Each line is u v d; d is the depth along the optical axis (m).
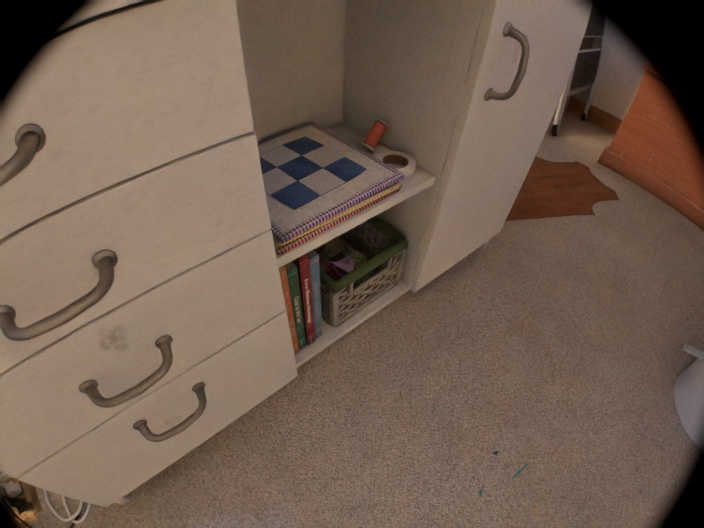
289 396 0.768
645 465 0.667
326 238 0.518
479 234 0.893
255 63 0.528
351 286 0.696
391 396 0.773
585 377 0.805
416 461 0.688
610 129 1.691
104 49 0.187
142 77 0.215
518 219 1.163
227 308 0.432
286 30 0.522
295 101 0.624
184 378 0.465
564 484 0.654
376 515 0.626
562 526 0.605
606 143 1.598
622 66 1.463
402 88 0.565
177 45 0.215
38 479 0.385
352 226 0.542
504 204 0.874
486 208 0.805
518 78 0.447
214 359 0.483
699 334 0.884
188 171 0.284
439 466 0.682
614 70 1.510
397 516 0.625
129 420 0.441
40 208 0.222
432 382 0.795
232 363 0.520
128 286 0.316
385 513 0.628
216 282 0.390
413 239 0.749
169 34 0.207
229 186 0.321
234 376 0.548
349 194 0.521
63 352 0.309
